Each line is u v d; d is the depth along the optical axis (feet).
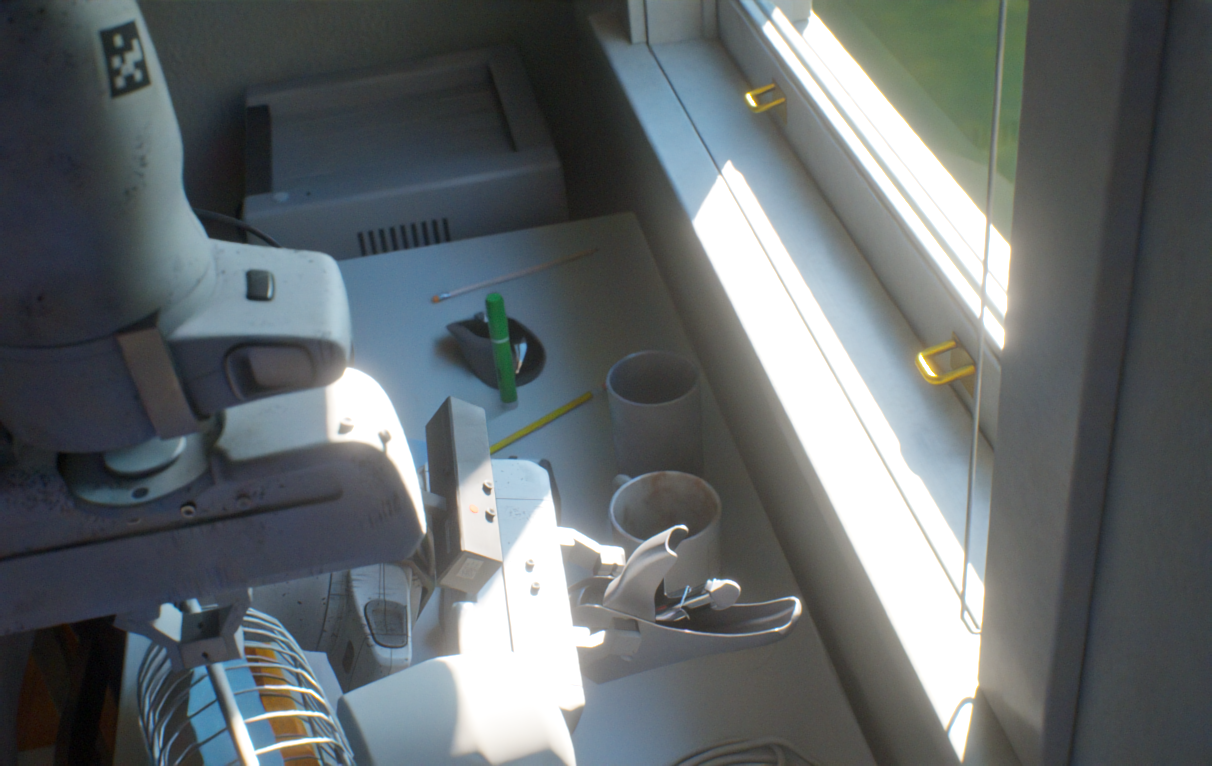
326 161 5.924
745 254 3.827
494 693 2.395
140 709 2.281
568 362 4.779
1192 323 1.753
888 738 3.477
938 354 3.228
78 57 1.515
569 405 4.552
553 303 5.073
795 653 3.672
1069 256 1.920
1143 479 1.950
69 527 1.892
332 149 6.007
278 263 1.867
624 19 5.024
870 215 3.675
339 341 1.763
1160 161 1.760
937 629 2.709
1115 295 1.879
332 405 1.913
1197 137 1.669
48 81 1.503
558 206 5.623
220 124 6.665
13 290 1.620
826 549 3.753
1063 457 2.052
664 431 4.035
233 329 1.726
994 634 2.458
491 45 6.698
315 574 1.996
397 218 5.527
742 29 4.628
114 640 4.660
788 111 4.262
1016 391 2.178
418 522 1.973
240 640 2.103
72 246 1.595
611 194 6.529
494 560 2.662
